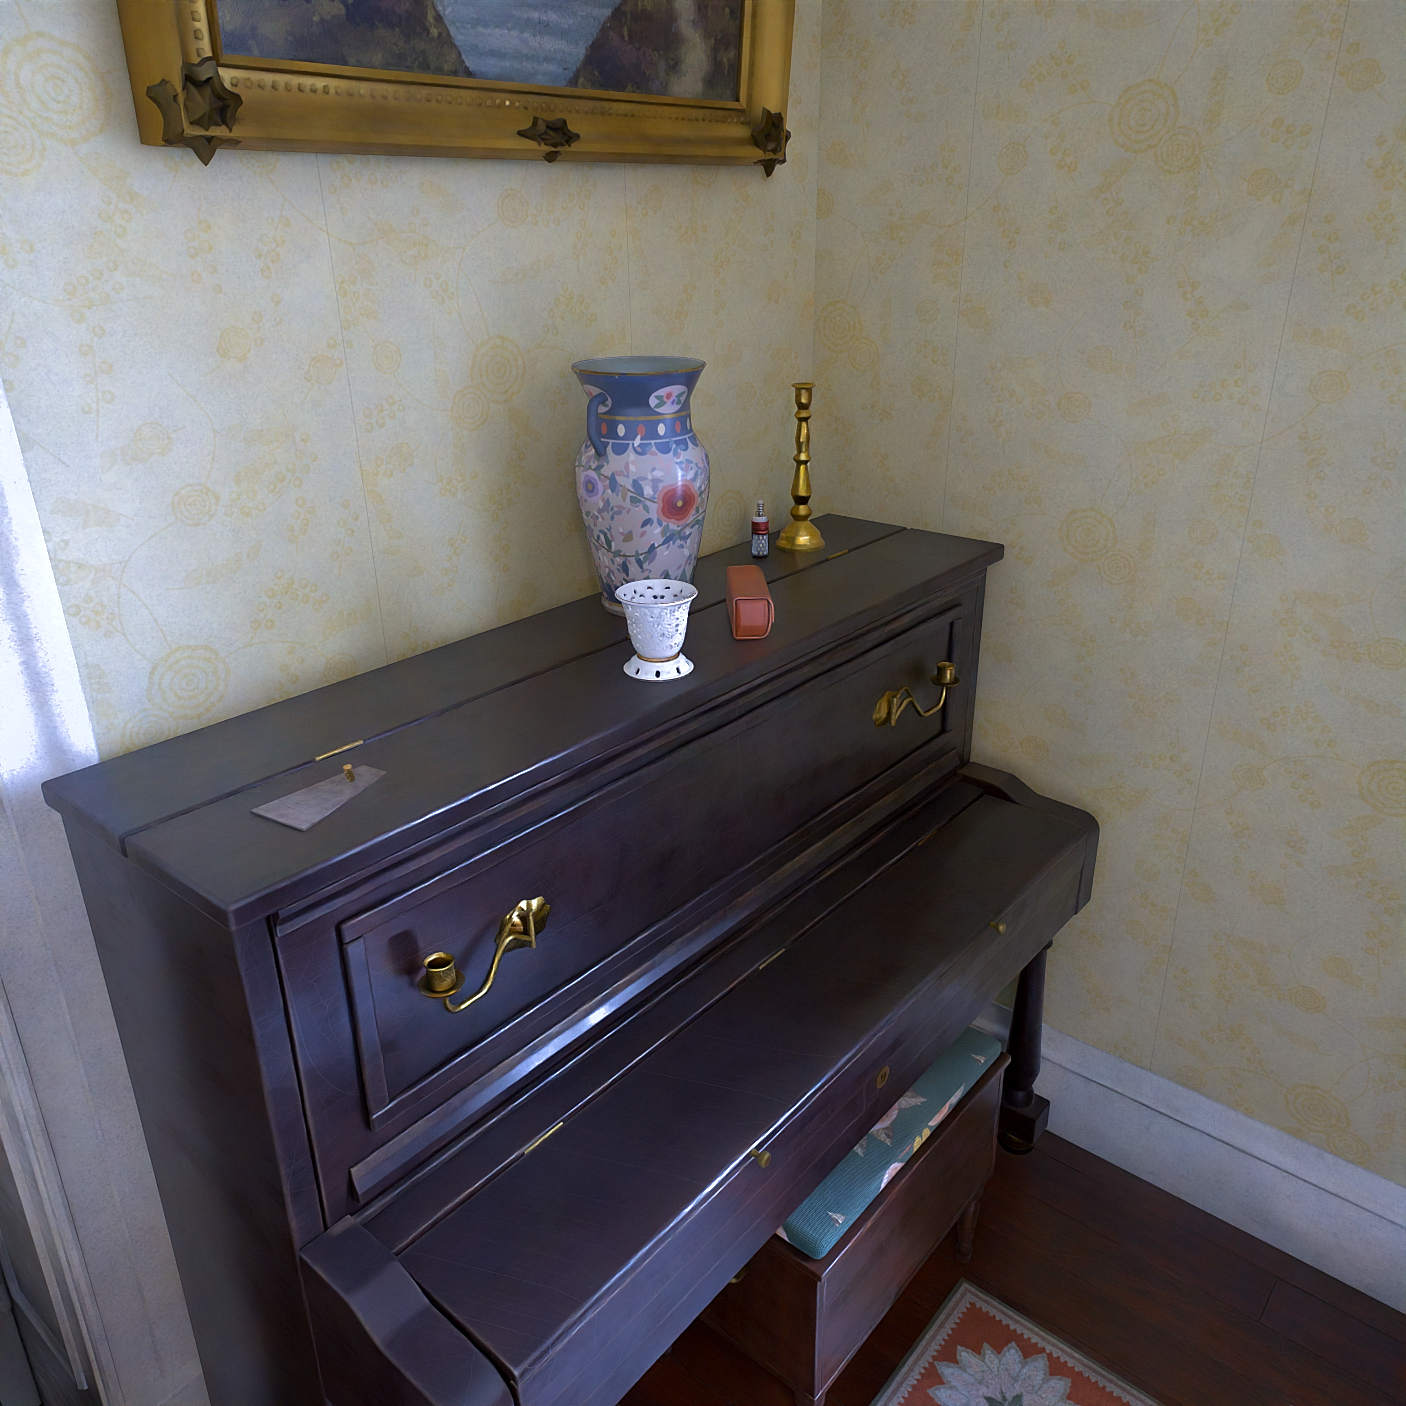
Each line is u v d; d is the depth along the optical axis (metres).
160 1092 1.337
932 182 1.973
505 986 1.343
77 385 1.242
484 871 1.269
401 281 1.507
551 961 1.396
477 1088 1.343
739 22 1.807
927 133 1.953
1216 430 1.801
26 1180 1.472
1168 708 1.990
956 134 1.922
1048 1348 1.972
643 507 1.598
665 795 1.490
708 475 1.658
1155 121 1.726
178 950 1.150
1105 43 1.738
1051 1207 2.250
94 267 1.227
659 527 1.619
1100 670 2.049
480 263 1.594
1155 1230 2.198
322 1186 1.203
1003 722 2.213
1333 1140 2.048
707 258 1.940
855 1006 1.576
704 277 1.946
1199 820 2.018
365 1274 1.170
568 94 1.583
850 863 1.903
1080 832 2.011
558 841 1.351
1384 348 1.628
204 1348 1.556
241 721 1.369
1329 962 1.951
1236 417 1.777
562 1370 1.152
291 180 1.364
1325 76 1.579
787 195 2.060
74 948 1.369
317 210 1.397
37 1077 1.386
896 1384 1.915
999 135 1.877
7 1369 1.856
